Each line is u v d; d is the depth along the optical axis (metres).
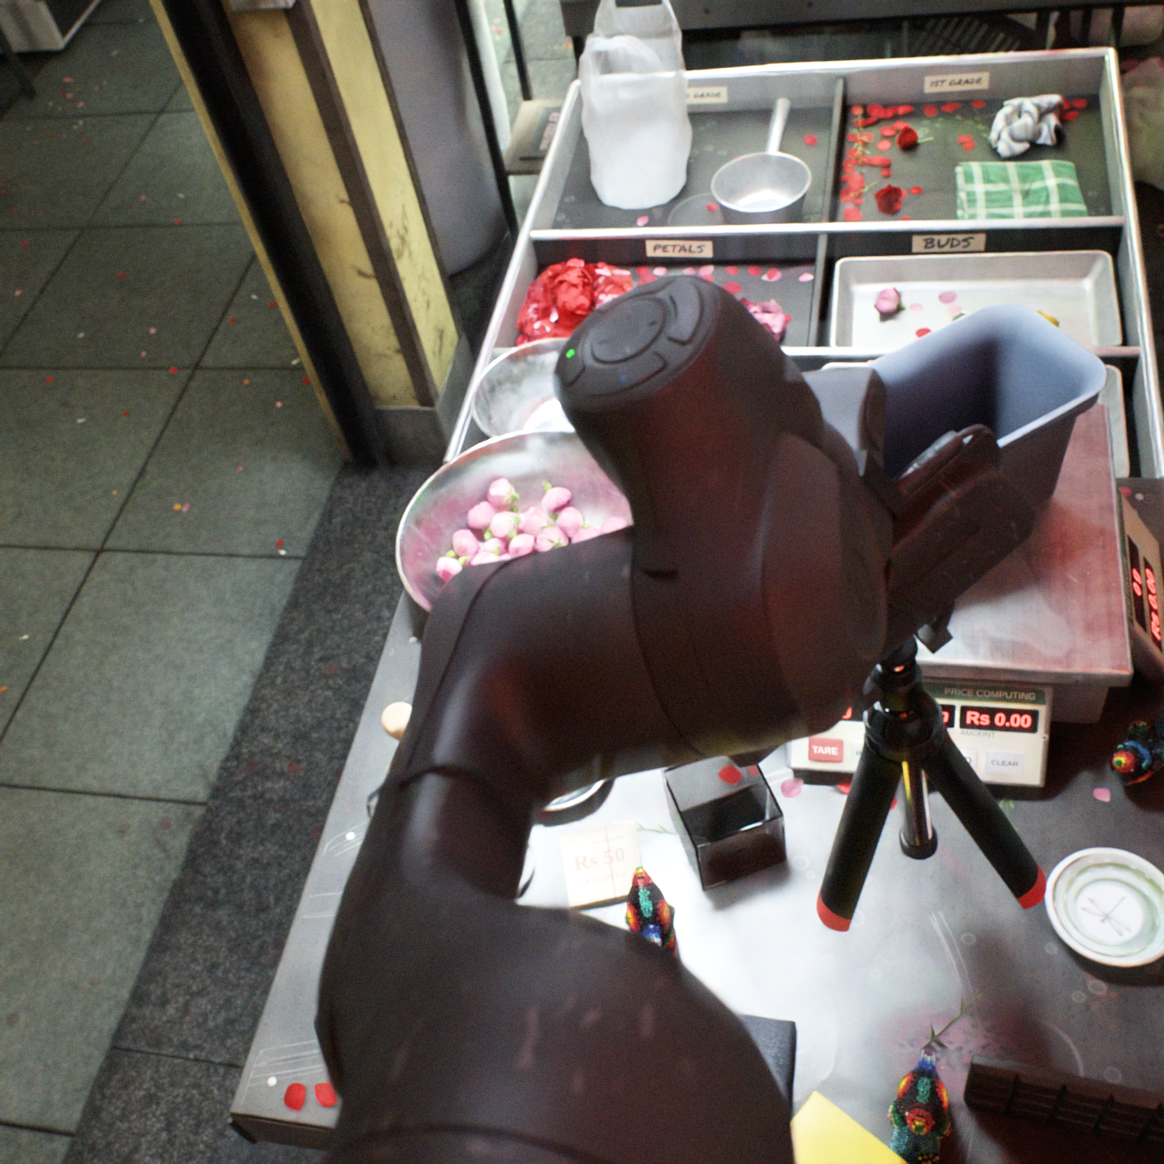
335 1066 0.354
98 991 2.059
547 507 1.326
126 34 4.199
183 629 2.518
